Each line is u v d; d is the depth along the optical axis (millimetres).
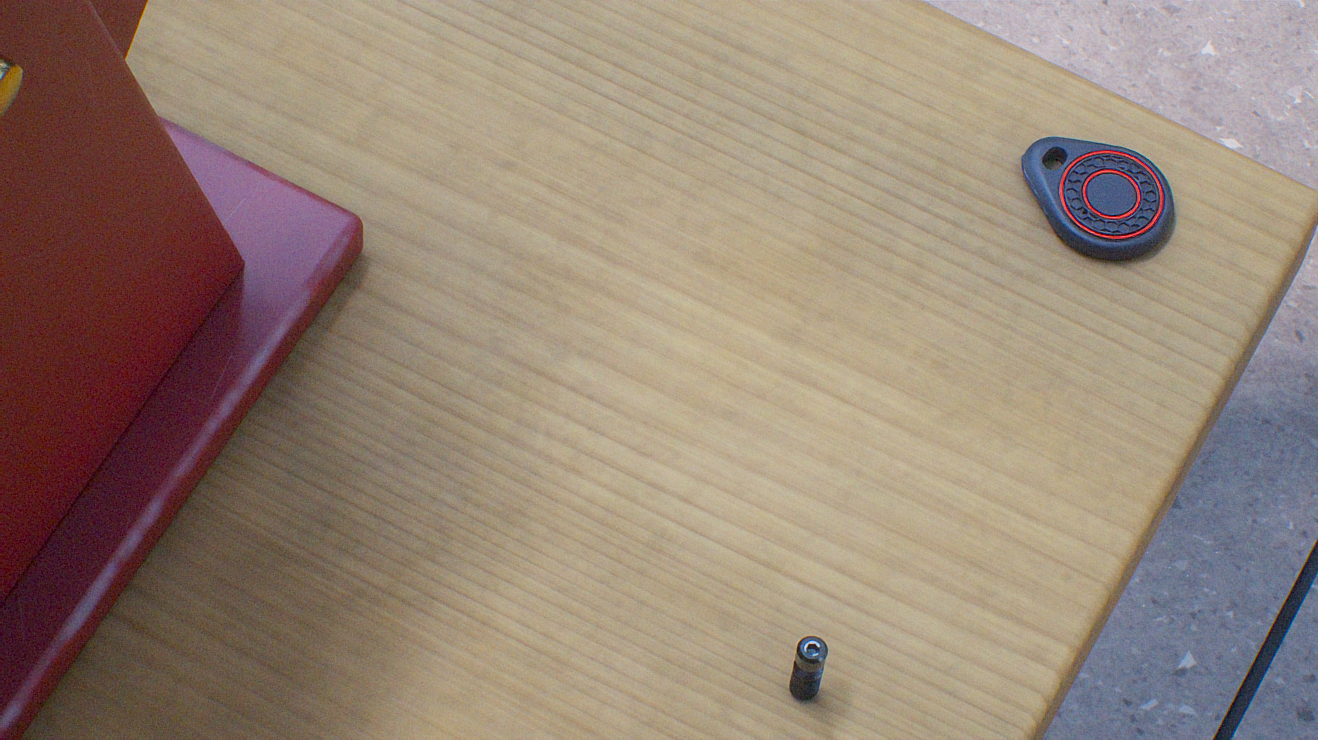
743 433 1040
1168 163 1092
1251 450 1942
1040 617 1016
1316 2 2087
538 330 1052
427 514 1022
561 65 1097
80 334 939
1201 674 1876
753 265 1067
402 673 998
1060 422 1047
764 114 1092
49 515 981
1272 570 1908
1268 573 1907
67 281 913
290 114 1083
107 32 863
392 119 1084
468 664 1000
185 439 1008
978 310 1063
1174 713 1865
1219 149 1095
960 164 1087
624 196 1075
